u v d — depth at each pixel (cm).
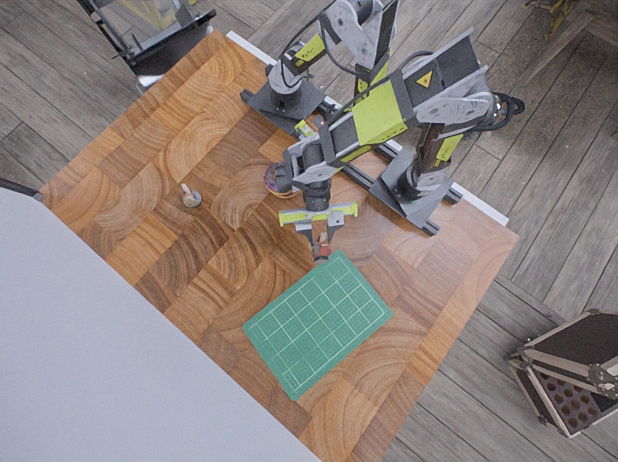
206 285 71.0
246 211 75.7
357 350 67.5
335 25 44.4
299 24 196.3
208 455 40.3
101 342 44.9
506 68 188.1
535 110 180.7
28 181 168.1
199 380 55.5
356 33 43.0
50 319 41.4
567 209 164.7
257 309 69.7
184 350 61.6
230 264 72.3
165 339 59.9
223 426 48.4
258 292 70.7
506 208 164.7
